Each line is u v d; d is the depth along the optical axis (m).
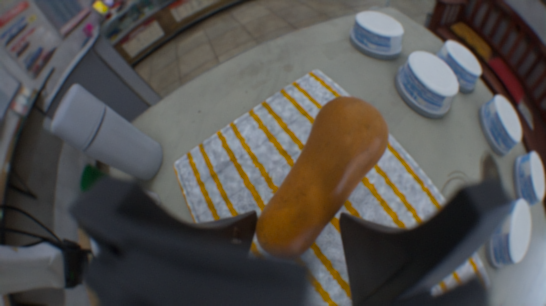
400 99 0.222
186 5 1.694
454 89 0.159
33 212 0.423
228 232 0.085
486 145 0.157
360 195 0.182
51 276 0.075
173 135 0.274
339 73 0.259
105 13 1.432
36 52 0.522
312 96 0.245
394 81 0.236
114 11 1.515
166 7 1.583
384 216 0.167
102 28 1.276
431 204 0.156
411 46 0.261
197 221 0.205
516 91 0.389
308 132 0.225
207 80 0.310
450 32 0.741
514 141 0.104
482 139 0.163
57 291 0.317
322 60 0.277
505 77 0.450
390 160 0.189
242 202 0.205
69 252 0.136
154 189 0.241
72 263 0.134
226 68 0.313
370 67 0.254
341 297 0.141
